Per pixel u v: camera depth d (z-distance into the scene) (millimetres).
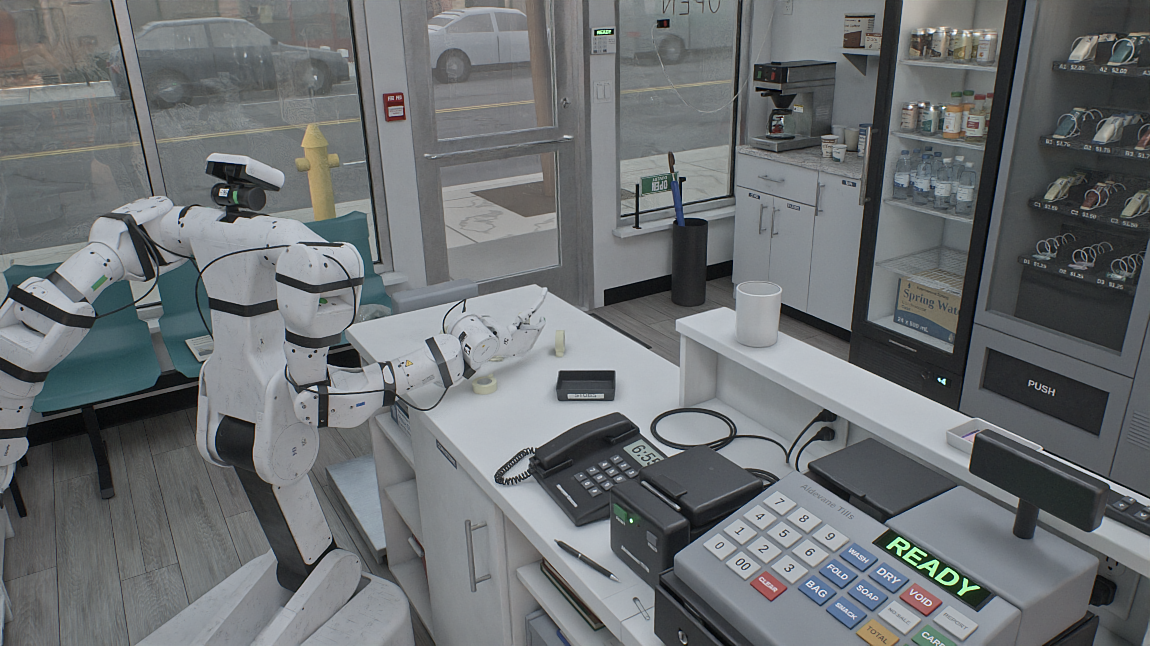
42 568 2781
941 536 1039
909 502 1108
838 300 4228
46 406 2947
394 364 1762
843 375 1459
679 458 1334
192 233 1701
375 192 3997
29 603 2621
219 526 2980
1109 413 2936
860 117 4497
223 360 1747
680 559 1109
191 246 1712
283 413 1741
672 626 1098
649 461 1485
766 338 1571
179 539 2914
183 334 3493
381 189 4007
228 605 1938
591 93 4414
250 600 1969
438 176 4200
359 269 1642
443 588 2021
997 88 3074
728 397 1783
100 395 3037
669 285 5113
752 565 1063
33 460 3433
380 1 3711
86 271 1615
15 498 3022
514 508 1461
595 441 1573
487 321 1887
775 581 1033
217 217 1687
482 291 4545
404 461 2472
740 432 1682
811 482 1163
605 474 1479
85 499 3158
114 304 3374
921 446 1241
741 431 1686
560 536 1382
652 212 4917
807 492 1149
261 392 1713
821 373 1469
